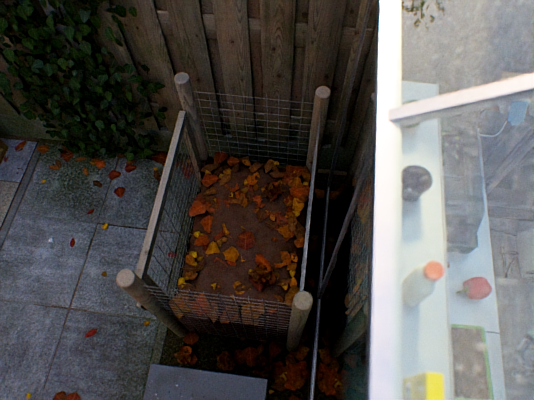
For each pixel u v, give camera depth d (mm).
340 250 1570
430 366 917
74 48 1900
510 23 1580
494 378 1392
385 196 809
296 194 2146
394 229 780
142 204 2598
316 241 2490
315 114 1832
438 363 920
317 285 2376
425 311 967
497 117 2076
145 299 1562
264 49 1877
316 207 2589
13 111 2556
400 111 877
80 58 2036
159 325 2294
